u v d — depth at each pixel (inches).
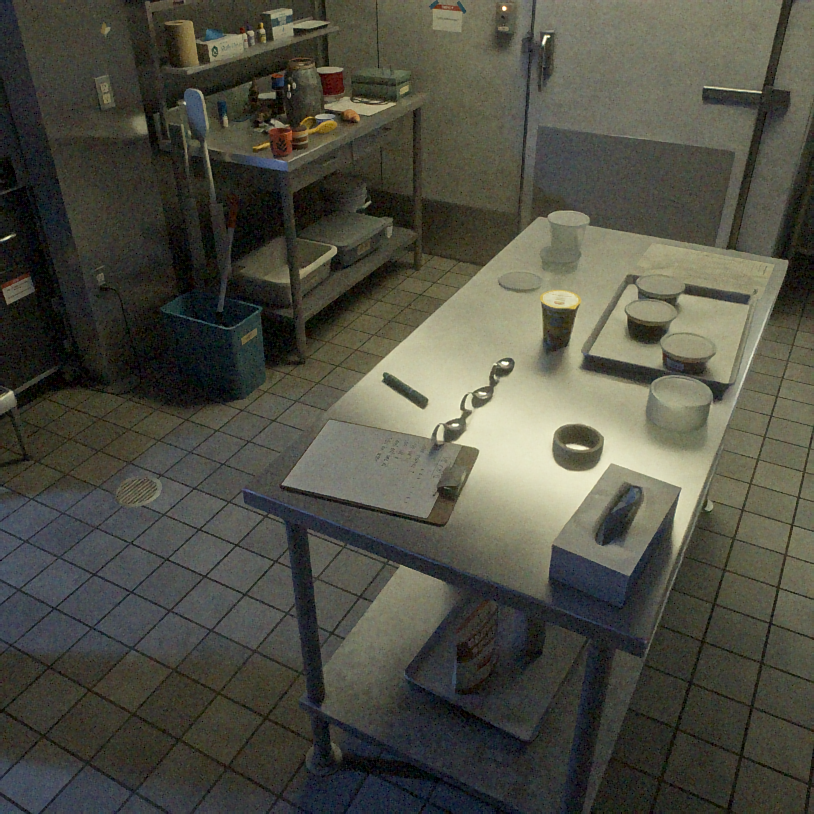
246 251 158.32
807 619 90.93
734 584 95.44
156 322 139.18
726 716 80.90
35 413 127.43
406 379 69.33
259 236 160.70
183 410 127.48
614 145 142.96
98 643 89.69
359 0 154.48
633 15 131.11
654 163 141.17
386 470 58.75
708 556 99.30
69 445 120.28
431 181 166.59
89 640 90.05
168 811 73.70
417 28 151.68
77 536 103.99
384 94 145.78
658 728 79.91
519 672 73.75
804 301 154.94
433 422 64.00
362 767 76.97
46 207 118.71
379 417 64.69
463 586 51.16
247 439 120.83
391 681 73.33
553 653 75.45
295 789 75.25
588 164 146.94
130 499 109.85
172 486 112.02
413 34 152.65
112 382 133.77
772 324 147.62
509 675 73.50
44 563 100.07
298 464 59.50
